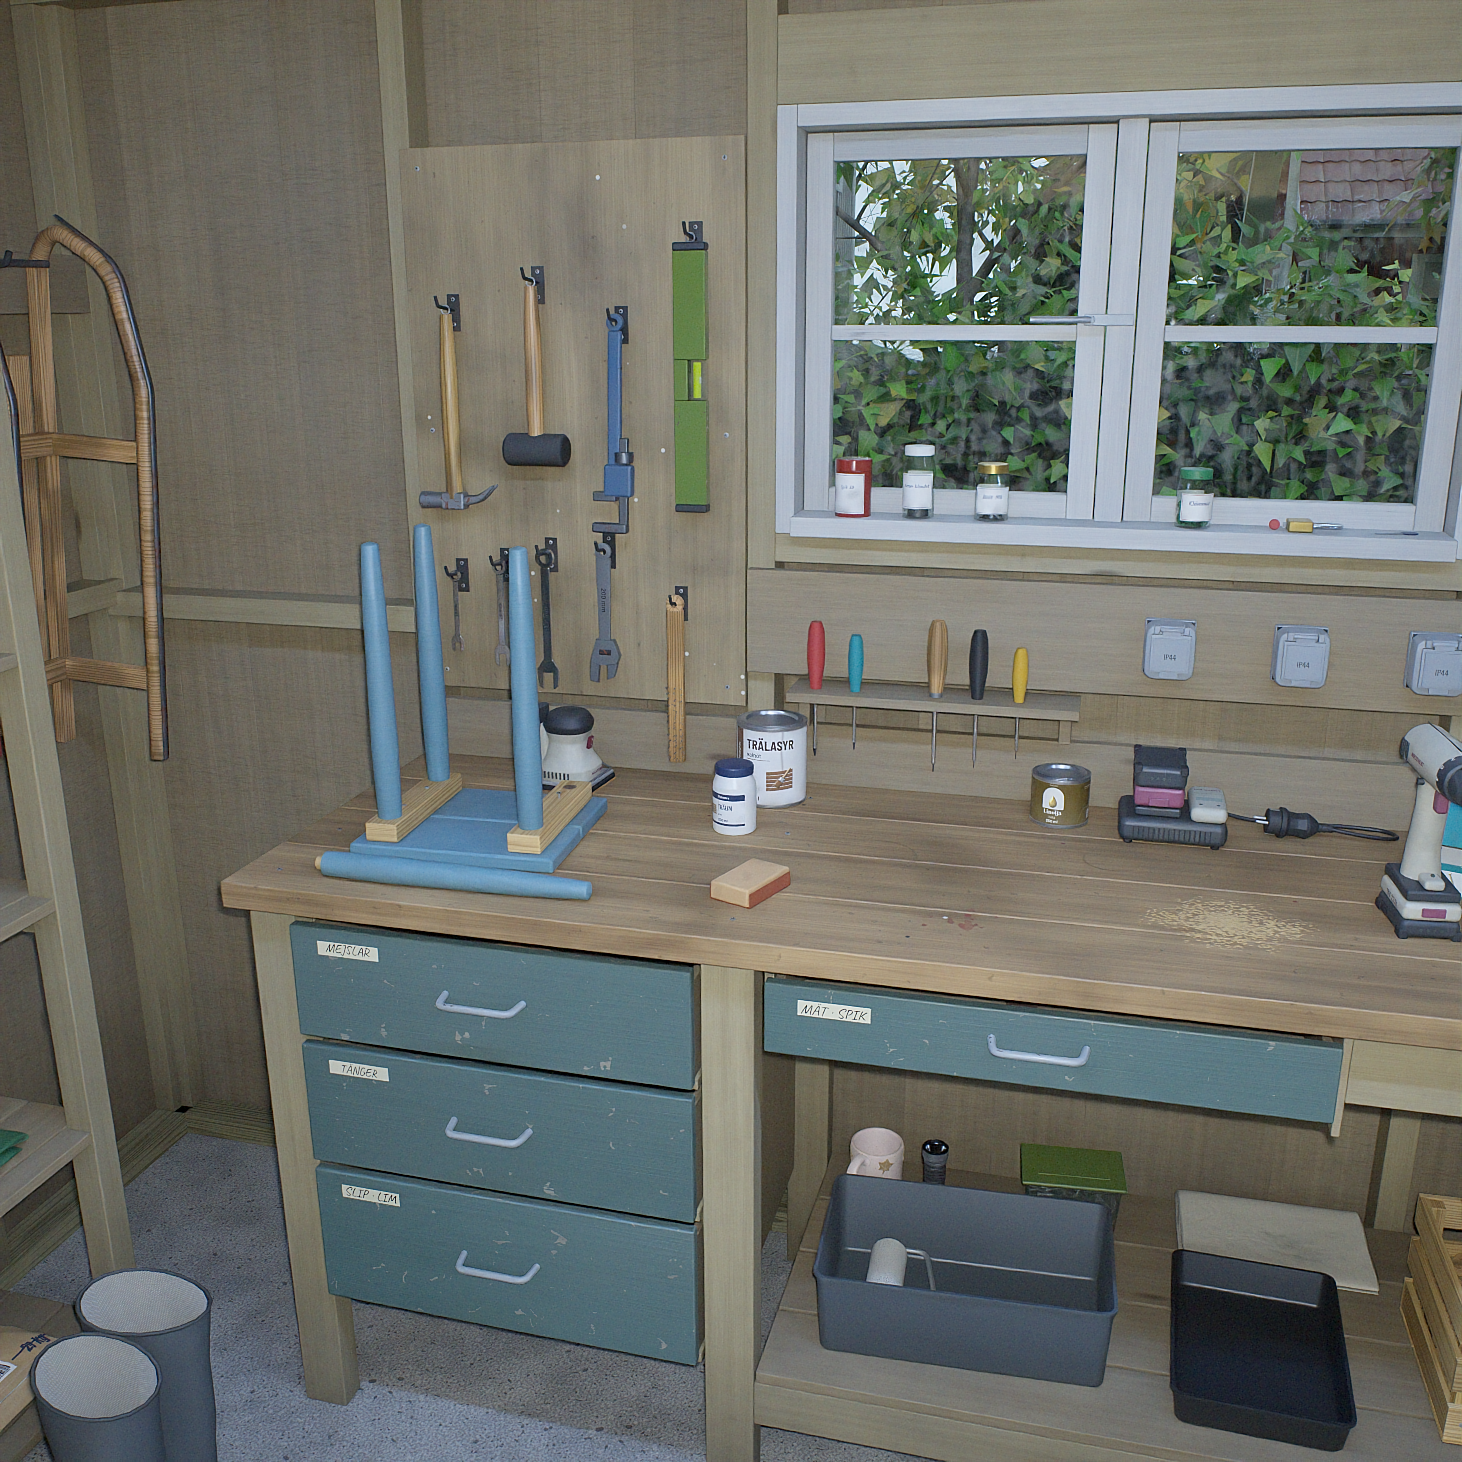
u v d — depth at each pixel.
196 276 2.391
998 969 1.616
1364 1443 1.770
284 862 1.939
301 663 2.550
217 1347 2.251
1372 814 2.038
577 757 2.214
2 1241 2.359
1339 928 1.715
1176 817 1.974
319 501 2.450
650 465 2.187
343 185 2.279
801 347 2.130
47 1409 1.602
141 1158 2.709
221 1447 2.049
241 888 1.867
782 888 1.841
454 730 2.401
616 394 2.128
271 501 2.474
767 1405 1.915
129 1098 2.770
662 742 2.304
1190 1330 1.974
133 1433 1.604
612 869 1.911
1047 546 2.074
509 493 2.262
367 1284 2.020
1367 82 1.802
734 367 2.110
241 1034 2.829
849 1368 1.911
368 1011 1.882
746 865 1.854
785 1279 2.412
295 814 2.645
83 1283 2.400
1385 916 1.748
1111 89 1.883
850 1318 1.915
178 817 2.720
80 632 2.548
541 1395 2.152
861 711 2.295
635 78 2.111
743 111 2.084
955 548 2.111
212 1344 2.258
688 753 2.298
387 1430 2.082
